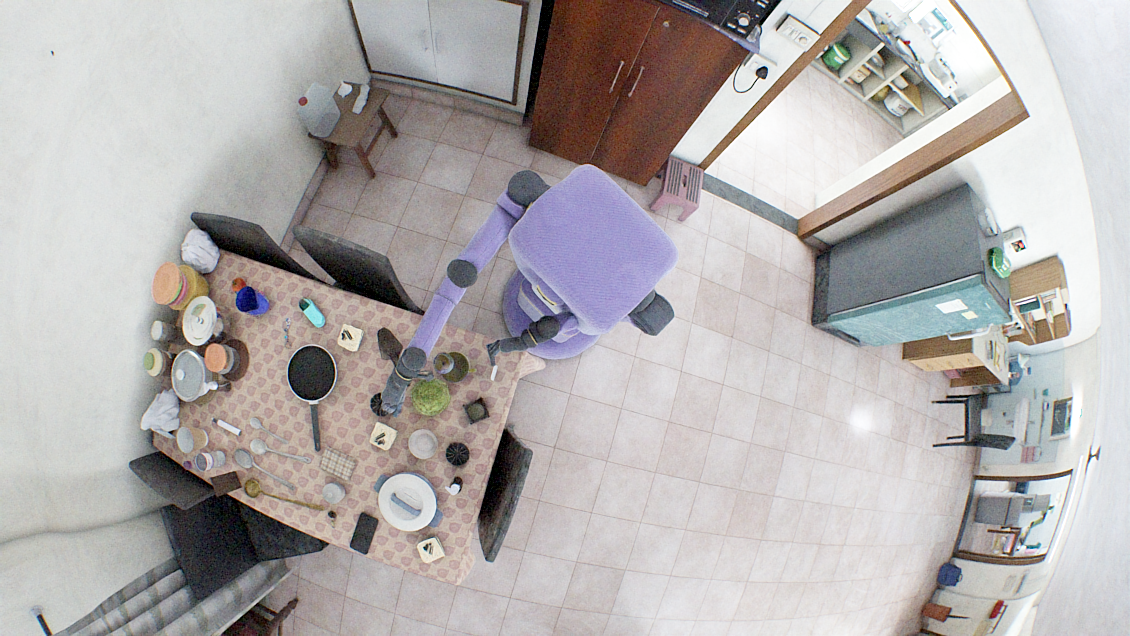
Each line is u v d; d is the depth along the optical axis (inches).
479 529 51.89
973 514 107.91
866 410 98.62
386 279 51.03
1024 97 17.48
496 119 90.70
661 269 41.93
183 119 34.10
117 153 22.98
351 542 46.24
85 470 23.02
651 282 41.54
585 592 78.65
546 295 45.27
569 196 41.13
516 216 42.89
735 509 87.20
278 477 45.90
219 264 47.97
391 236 82.47
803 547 89.13
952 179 53.84
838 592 89.43
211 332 42.07
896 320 73.90
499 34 63.77
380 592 71.10
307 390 48.44
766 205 101.12
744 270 96.43
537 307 67.68
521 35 63.10
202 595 34.73
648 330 42.74
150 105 25.62
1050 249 41.16
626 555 81.39
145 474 35.48
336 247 46.14
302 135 66.97
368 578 71.16
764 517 88.25
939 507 102.08
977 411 89.44
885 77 105.44
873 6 88.41
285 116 58.77
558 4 48.97
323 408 48.61
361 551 46.30
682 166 87.61
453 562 48.67
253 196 59.24
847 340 97.79
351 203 81.81
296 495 46.04
